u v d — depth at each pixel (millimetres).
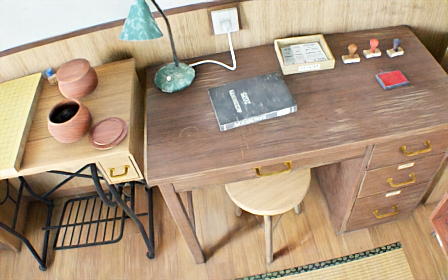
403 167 1136
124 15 1125
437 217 1338
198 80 1194
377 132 959
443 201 1239
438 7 1221
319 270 1409
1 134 1026
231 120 1029
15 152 967
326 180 1550
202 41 1240
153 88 1198
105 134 983
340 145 950
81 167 1665
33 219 1749
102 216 1719
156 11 1129
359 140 951
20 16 1059
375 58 1159
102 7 1091
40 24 1095
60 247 1478
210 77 1196
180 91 1170
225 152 986
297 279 1399
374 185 1198
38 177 1682
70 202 1793
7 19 1057
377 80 1090
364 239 1467
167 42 1224
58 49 1176
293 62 1180
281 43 1236
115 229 1662
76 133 960
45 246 1596
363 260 1404
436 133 1021
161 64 1278
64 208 1676
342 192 1341
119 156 966
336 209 1459
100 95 1120
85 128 978
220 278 1451
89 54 1213
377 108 1015
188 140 1031
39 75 1196
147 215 1692
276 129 1014
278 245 1512
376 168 1122
